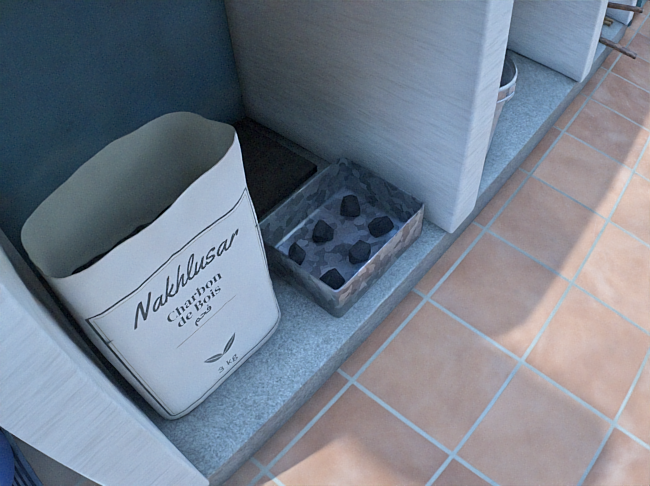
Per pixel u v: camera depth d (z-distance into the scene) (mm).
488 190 977
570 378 789
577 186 1048
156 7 786
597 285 895
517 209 1014
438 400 787
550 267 926
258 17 855
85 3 676
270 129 1087
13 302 269
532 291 897
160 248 494
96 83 780
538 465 707
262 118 1075
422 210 834
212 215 533
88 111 798
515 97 1129
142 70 842
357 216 925
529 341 838
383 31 690
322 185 909
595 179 1059
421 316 881
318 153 1016
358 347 852
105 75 786
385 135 842
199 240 540
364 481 716
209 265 575
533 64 1217
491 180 970
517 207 1018
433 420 768
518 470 706
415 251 877
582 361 806
